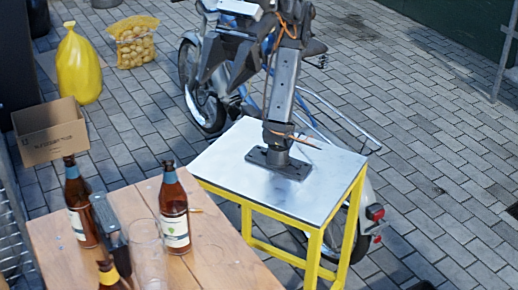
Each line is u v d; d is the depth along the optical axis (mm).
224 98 2411
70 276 1095
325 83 3381
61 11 4488
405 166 2681
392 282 2056
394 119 3044
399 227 2315
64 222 1232
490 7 3575
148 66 3563
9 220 1854
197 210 1270
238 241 1196
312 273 1390
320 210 1323
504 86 3429
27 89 2823
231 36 986
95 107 3128
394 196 2487
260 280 1102
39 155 2634
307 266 1385
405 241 2245
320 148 1421
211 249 1174
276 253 1923
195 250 1171
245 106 2243
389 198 2476
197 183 1362
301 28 1309
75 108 2902
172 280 1098
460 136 2914
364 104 3179
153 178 1376
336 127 2966
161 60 3637
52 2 4700
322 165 1473
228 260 1148
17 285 1826
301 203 1344
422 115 3088
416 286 1906
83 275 1099
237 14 964
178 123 2985
